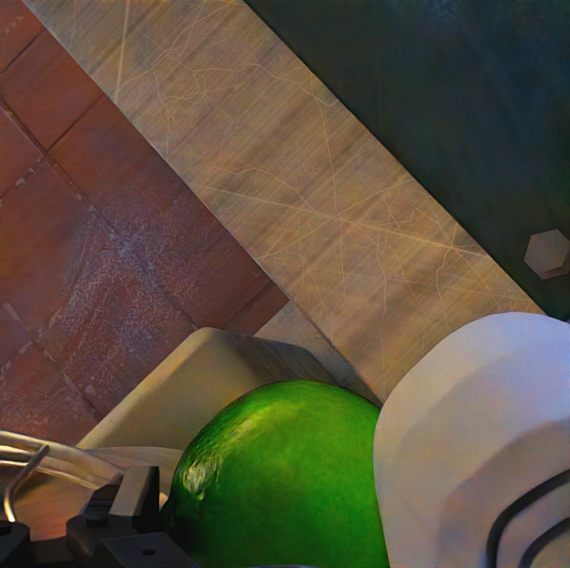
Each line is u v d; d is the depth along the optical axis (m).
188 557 0.216
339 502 0.261
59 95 1.506
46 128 1.506
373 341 0.454
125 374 1.445
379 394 0.451
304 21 0.458
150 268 1.451
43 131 1.507
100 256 1.470
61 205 1.490
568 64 0.430
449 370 0.104
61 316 1.476
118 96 0.491
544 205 0.427
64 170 1.494
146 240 1.456
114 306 1.458
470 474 0.096
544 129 0.430
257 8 0.464
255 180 0.472
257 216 0.471
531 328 0.106
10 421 1.479
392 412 0.110
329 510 0.260
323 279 0.461
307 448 0.263
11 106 1.522
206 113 0.480
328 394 0.277
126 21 0.493
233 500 0.263
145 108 0.488
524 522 0.097
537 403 0.096
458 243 0.448
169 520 0.279
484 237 0.432
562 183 0.426
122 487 0.270
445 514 0.097
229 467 0.266
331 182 0.463
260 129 0.473
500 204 0.431
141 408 0.896
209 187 0.477
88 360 1.460
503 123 0.434
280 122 0.471
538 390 0.097
